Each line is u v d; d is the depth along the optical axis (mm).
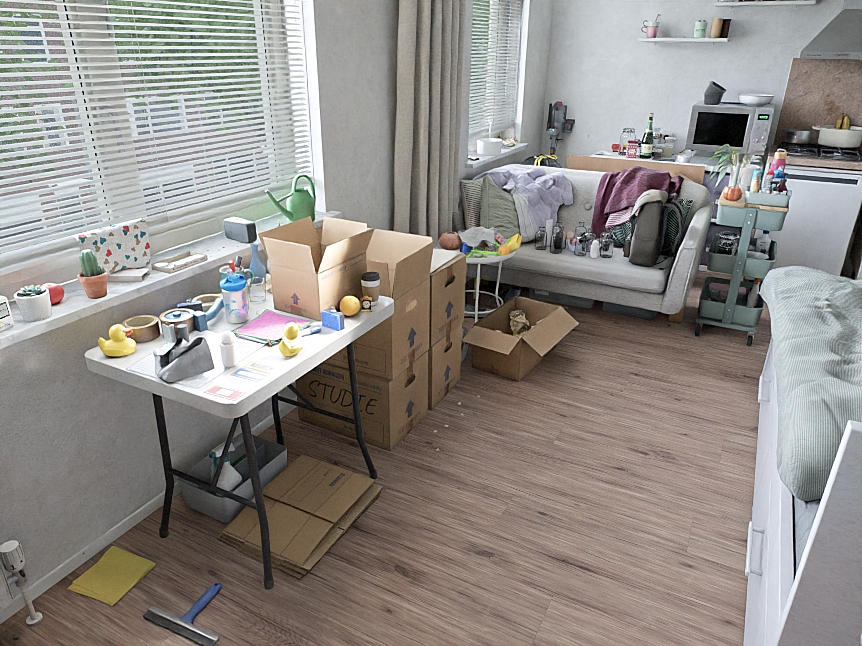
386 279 2234
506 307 3400
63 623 1780
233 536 2056
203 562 1993
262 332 1879
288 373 1681
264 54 2336
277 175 2528
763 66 4344
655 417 2799
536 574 1960
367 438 2580
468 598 1873
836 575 1117
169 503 2052
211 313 1921
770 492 1856
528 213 3716
